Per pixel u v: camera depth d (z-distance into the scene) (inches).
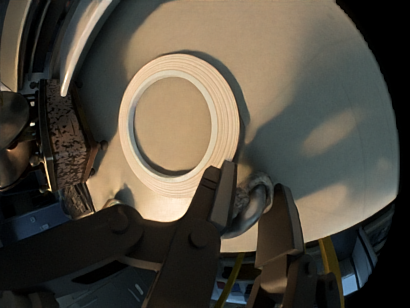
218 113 2.81
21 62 3.50
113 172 6.52
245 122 2.69
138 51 3.99
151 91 4.06
